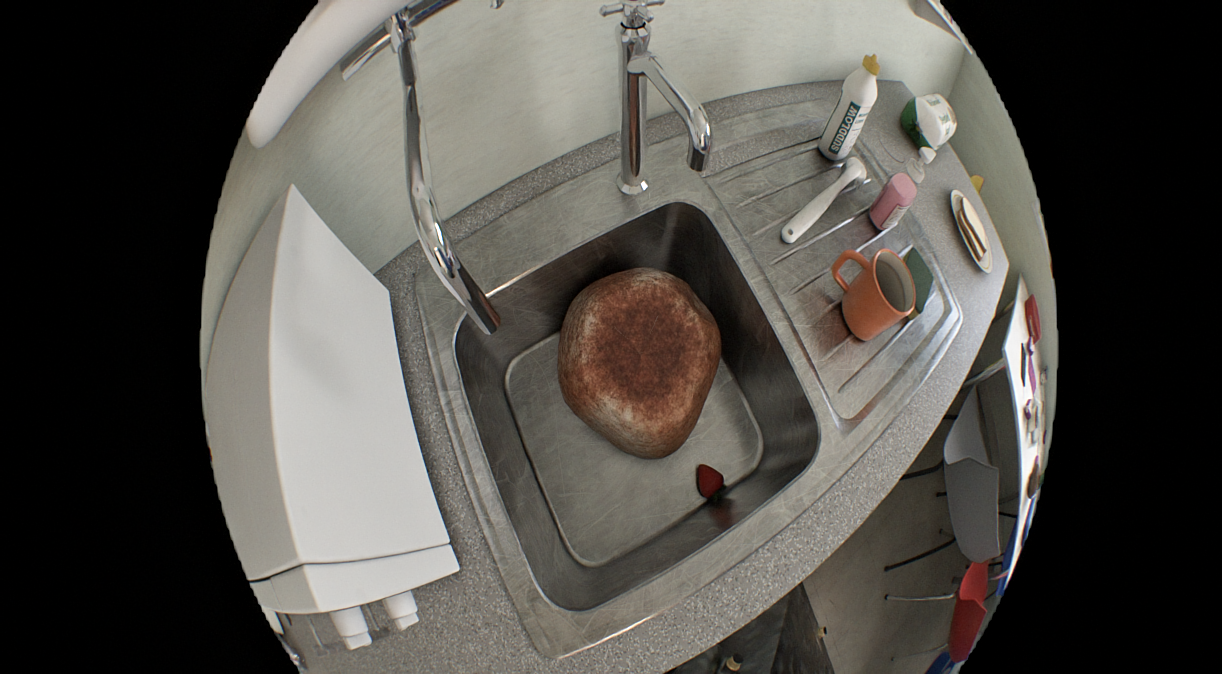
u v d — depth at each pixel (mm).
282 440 150
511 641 343
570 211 492
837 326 453
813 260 480
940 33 406
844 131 467
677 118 548
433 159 398
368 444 280
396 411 365
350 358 295
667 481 561
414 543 286
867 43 513
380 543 231
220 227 121
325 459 201
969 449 812
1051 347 434
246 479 127
